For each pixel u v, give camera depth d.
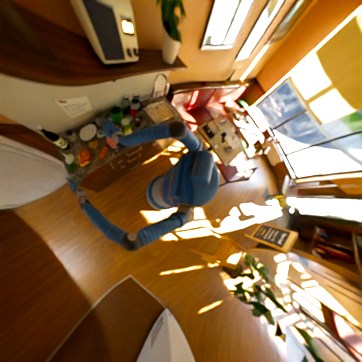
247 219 2.438
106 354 1.286
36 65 0.427
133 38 0.518
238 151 1.693
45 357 1.184
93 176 1.044
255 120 2.193
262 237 1.950
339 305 2.857
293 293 2.491
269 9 1.151
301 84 1.877
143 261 1.653
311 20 1.752
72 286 1.262
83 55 0.502
